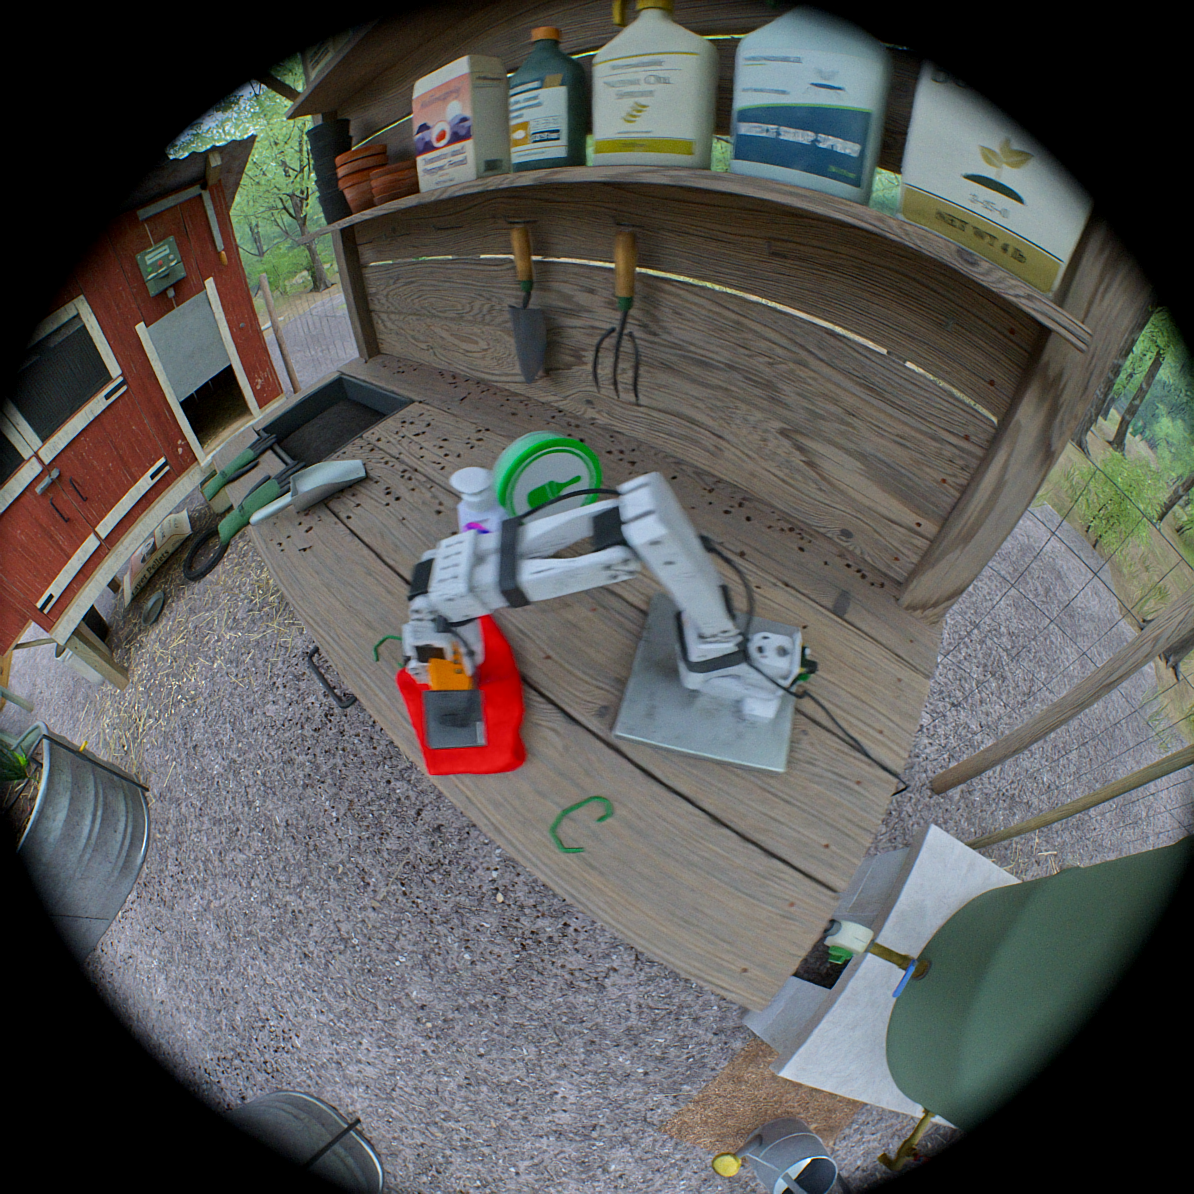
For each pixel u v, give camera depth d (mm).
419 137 318
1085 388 181
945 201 140
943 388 346
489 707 450
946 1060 264
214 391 1852
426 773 414
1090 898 243
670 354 555
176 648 1466
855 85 106
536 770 421
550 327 641
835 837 373
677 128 218
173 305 781
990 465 323
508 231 521
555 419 755
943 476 408
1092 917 212
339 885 1025
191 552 1769
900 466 445
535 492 529
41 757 544
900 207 171
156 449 1082
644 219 407
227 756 1214
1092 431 4482
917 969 492
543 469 513
